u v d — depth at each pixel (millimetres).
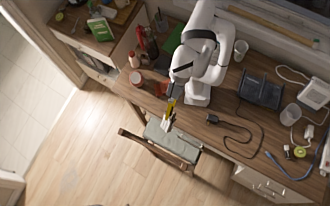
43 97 2268
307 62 1187
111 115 2104
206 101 1204
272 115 1174
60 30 1501
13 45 2599
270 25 1123
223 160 1844
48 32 1633
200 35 755
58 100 2232
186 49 736
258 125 1165
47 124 2150
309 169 1049
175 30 1427
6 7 1250
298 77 1232
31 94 2301
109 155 1970
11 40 2636
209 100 1217
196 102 1216
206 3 807
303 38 1073
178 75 763
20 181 1882
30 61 2466
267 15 1176
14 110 2257
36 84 2339
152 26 1475
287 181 1048
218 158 1855
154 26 1473
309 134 1072
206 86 1196
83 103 2185
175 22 1465
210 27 884
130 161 1930
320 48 1071
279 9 1120
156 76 1338
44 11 1529
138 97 1303
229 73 1291
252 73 1274
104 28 1311
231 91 1250
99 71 1891
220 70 953
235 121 1187
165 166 1882
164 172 1865
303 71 1261
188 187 1801
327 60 1046
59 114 2169
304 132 1121
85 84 2260
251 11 1196
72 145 2042
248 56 1316
